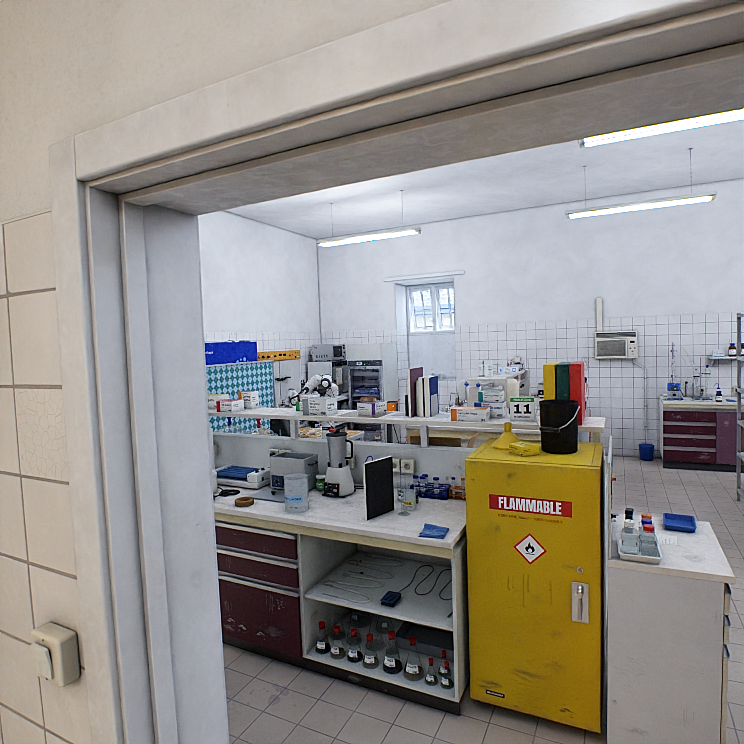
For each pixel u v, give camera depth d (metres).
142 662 0.759
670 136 4.976
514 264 7.793
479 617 2.348
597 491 2.084
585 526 2.113
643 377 7.077
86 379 0.697
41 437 0.782
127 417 0.745
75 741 0.797
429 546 2.292
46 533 0.793
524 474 2.216
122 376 0.738
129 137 0.629
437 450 2.979
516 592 2.262
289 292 8.580
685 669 1.884
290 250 8.620
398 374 8.798
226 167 0.637
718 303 6.622
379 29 0.469
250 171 0.628
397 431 8.667
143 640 0.761
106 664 0.718
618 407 7.245
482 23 0.426
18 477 0.820
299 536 2.667
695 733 1.879
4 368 0.818
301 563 2.676
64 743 0.813
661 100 0.496
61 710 0.809
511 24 0.415
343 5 0.510
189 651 0.843
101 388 0.707
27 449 0.802
